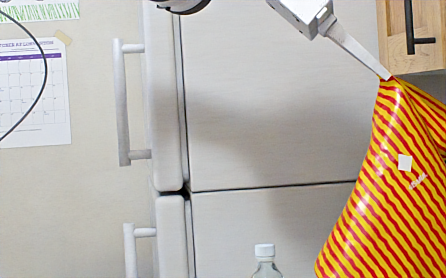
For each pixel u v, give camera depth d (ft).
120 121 6.532
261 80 6.476
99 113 9.058
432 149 4.624
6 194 8.990
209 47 6.449
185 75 6.439
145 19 6.429
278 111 6.485
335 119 6.515
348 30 6.523
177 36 6.472
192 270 6.479
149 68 6.426
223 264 6.455
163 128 6.425
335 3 6.516
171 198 6.440
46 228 9.018
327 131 6.511
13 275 8.994
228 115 6.459
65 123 9.028
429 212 4.554
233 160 6.461
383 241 4.504
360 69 6.529
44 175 9.017
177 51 6.472
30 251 9.007
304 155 6.499
